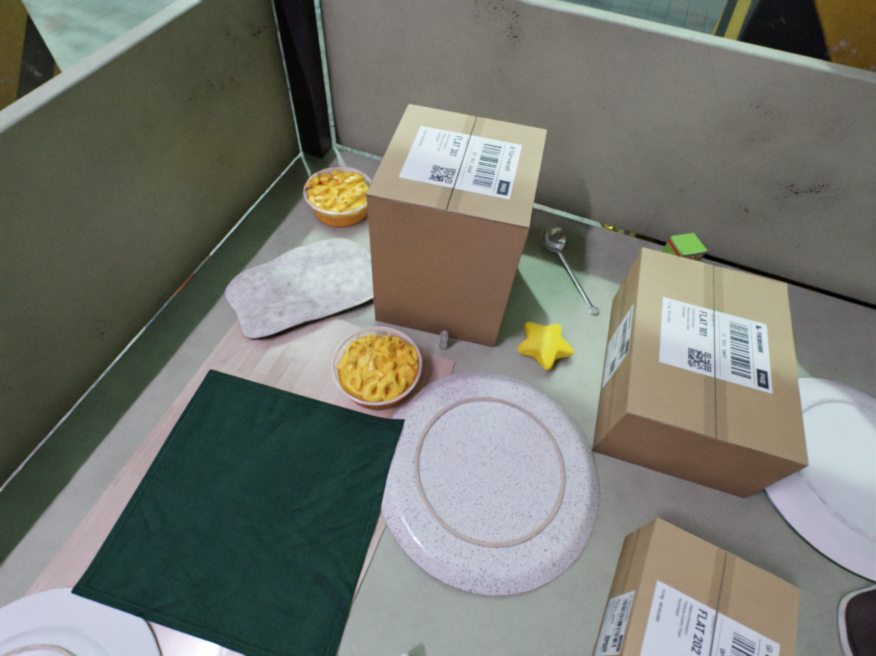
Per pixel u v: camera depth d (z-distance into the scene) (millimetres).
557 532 571
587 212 872
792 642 457
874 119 613
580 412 676
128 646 493
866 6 613
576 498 594
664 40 632
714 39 621
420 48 758
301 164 936
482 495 589
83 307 600
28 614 505
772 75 618
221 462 608
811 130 648
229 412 645
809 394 688
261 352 700
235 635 509
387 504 583
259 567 546
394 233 585
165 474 597
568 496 595
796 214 738
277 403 656
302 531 569
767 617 467
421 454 612
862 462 635
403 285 660
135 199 619
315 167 933
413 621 528
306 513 580
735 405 558
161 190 654
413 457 609
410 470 600
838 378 728
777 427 546
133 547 550
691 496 619
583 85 710
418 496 584
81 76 507
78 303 592
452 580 544
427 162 582
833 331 777
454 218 545
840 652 532
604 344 741
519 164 589
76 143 524
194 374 678
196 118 669
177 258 725
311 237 832
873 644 532
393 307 705
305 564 550
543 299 783
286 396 662
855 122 623
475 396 661
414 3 710
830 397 682
